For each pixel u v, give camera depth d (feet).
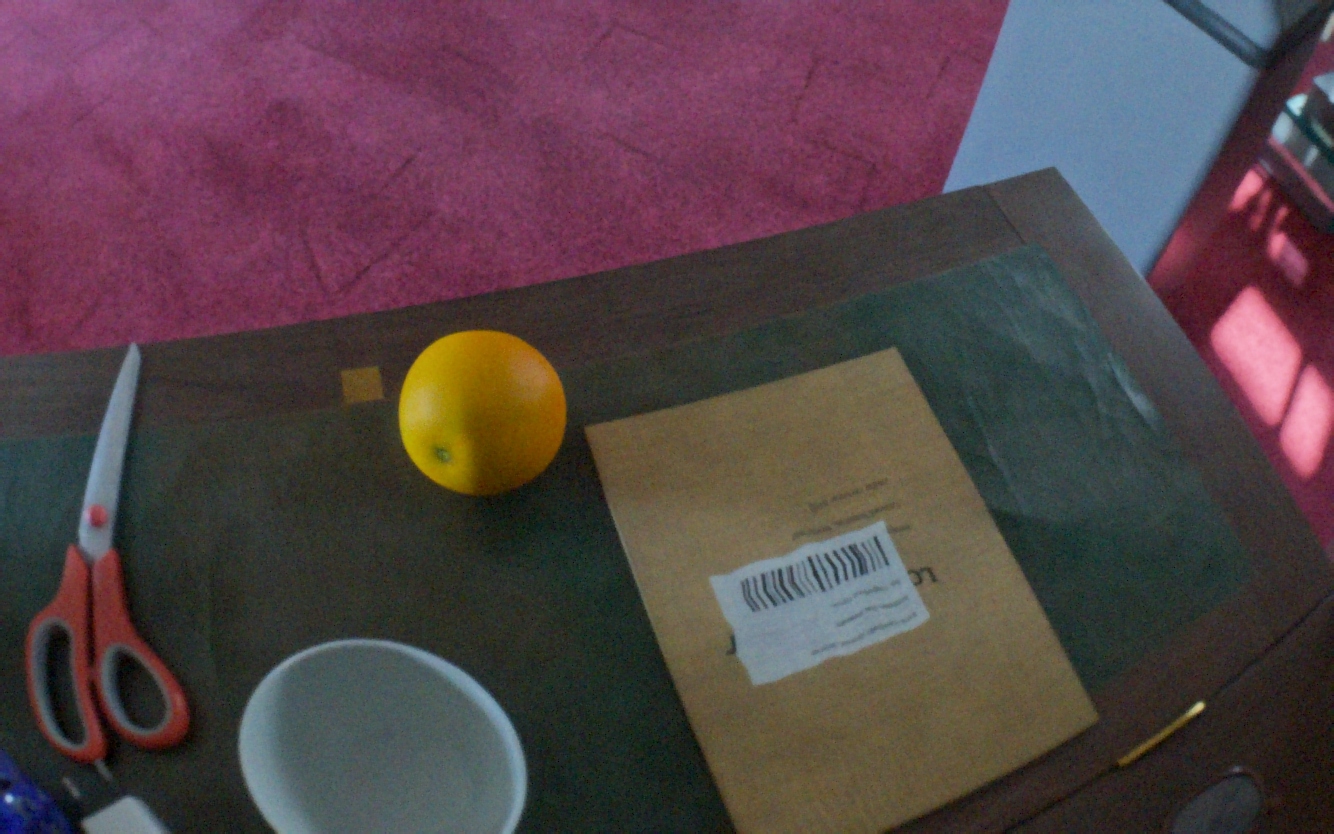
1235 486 1.148
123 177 4.600
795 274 1.473
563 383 1.277
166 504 1.020
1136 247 3.607
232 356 1.235
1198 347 4.280
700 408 1.248
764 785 0.817
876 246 1.531
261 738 0.674
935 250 1.531
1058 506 1.144
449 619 0.974
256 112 5.136
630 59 5.811
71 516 0.961
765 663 0.950
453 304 1.368
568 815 0.780
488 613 0.988
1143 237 3.561
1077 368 1.341
